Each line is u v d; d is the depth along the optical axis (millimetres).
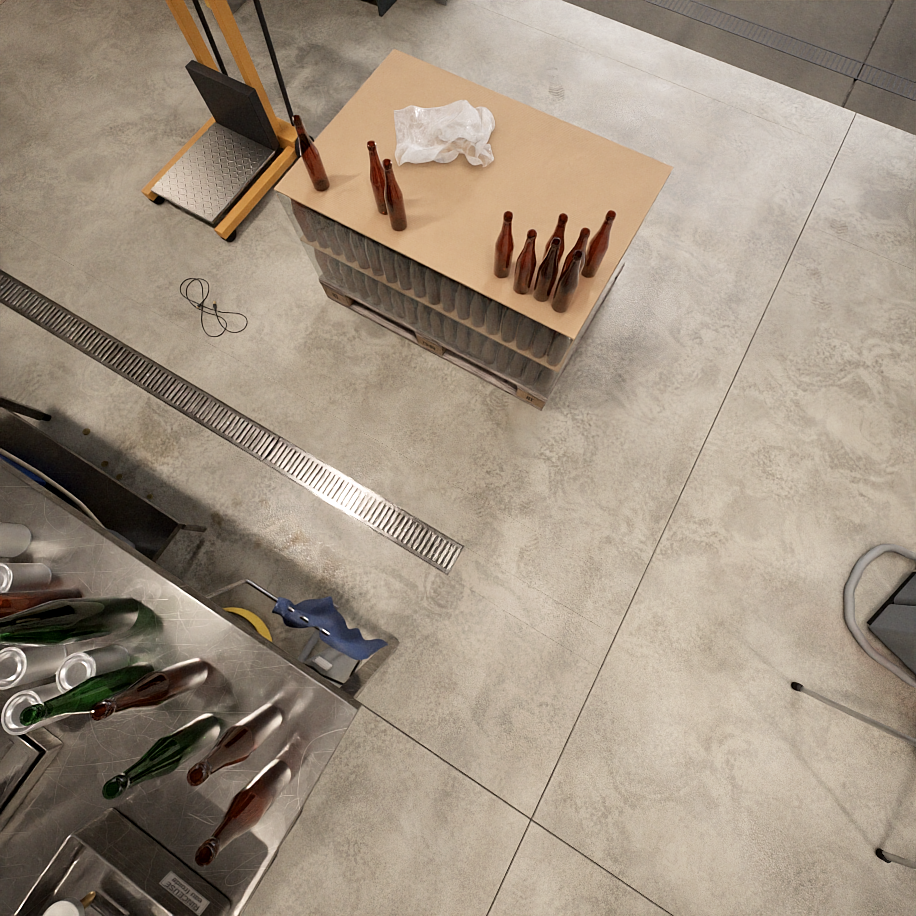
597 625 1662
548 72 2416
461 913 1432
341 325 2009
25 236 2152
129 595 889
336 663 1410
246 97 1917
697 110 2335
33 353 1983
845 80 2387
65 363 1968
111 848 722
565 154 1486
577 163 1475
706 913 1428
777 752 1547
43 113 2363
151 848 759
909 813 1496
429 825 1497
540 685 1609
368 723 1580
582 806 1508
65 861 740
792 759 1541
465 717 1583
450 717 1583
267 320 2019
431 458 1839
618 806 1507
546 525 1762
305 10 2560
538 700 1596
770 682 1606
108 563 906
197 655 858
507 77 2408
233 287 2067
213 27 2528
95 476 1624
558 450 1844
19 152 2293
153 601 886
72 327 2018
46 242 2142
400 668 1627
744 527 1754
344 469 1829
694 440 1852
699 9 2541
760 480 1804
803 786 1519
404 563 1727
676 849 1474
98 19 2553
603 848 1476
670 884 1449
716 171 2227
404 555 1735
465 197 1441
